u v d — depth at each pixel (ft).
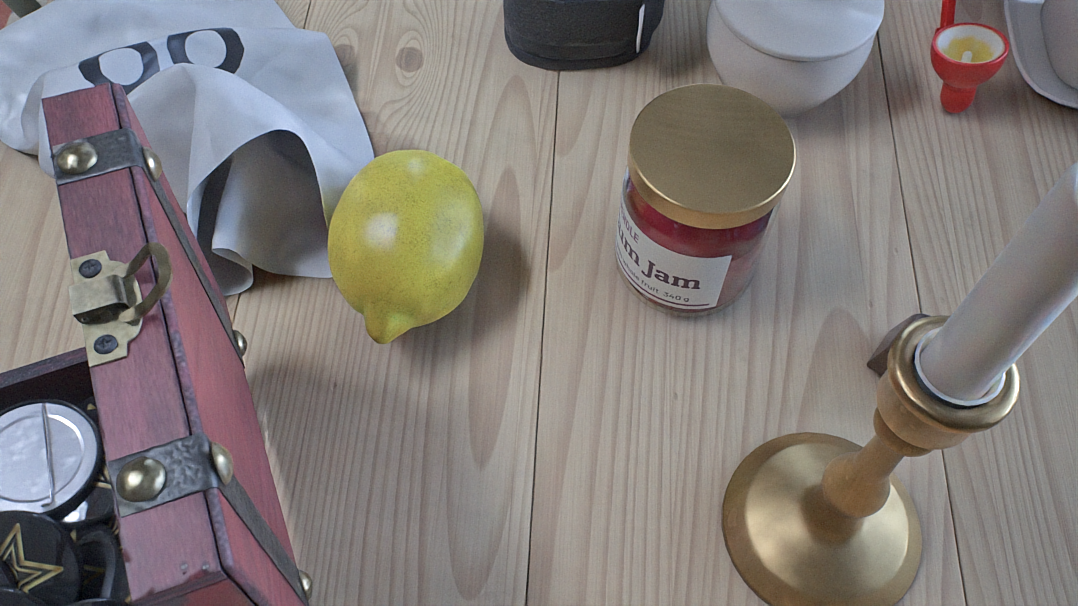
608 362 1.592
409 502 1.476
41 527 1.312
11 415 1.422
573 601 1.402
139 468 0.830
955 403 0.952
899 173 1.783
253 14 1.948
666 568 1.426
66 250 1.702
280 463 1.508
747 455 1.498
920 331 1.000
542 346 1.673
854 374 1.580
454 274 1.490
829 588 1.366
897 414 1.015
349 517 1.465
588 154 1.803
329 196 1.591
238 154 1.574
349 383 1.575
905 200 1.750
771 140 1.412
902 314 1.634
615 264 1.685
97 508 1.381
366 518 1.464
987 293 0.841
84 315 0.897
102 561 1.363
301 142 1.775
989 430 1.531
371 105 1.864
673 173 1.383
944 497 1.478
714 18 1.718
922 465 1.503
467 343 1.610
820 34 1.629
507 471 1.500
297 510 1.471
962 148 1.808
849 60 1.665
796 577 1.373
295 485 1.490
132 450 0.852
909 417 1.000
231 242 1.537
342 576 1.421
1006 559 1.431
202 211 1.724
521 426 1.537
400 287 1.457
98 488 1.395
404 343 1.610
